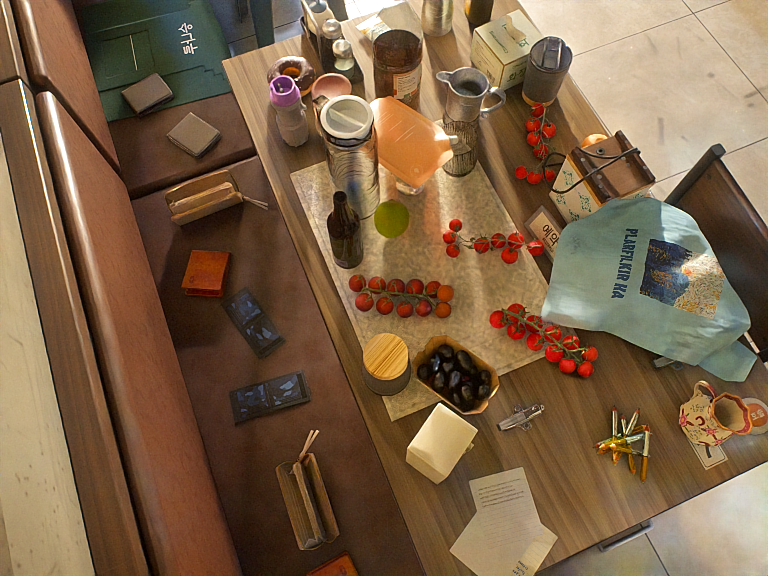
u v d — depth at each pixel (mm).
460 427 804
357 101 937
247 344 1353
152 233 1465
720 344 1006
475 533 946
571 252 1075
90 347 915
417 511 961
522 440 1000
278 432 1277
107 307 954
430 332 1070
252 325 1364
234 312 1379
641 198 1064
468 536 945
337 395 1306
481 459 990
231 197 1409
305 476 1214
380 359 926
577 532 945
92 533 789
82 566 749
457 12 1364
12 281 868
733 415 934
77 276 979
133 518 823
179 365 1249
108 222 1148
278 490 1233
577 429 1006
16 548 636
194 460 1084
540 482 974
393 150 1080
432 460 789
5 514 641
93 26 1724
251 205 1490
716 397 921
